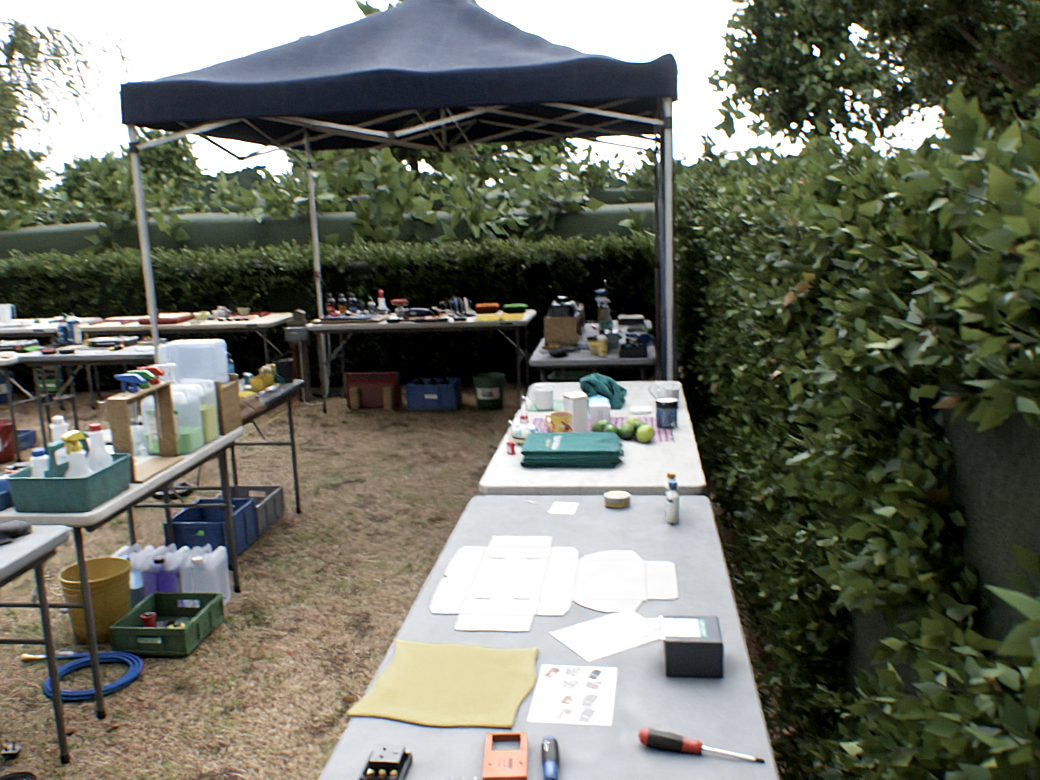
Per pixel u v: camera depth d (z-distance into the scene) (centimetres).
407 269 876.1
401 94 510.8
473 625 208.7
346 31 591.3
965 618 145.4
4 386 882.7
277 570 445.5
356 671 347.0
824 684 233.3
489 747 159.6
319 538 489.5
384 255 882.6
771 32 4844.0
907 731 144.0
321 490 572.3
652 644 197.4
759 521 317.3
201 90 522.1
